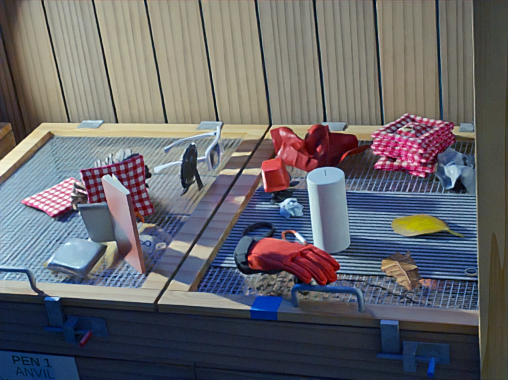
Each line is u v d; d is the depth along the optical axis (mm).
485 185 1456
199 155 2638
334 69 2477
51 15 2637
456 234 1980
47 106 2778
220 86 2591
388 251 1967
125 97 2690
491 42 1354
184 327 1896
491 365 1601
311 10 2422
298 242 1875
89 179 2164
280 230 2092
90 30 2624
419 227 2007
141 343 1947
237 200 2211
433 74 2409
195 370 1939
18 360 2064
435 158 2252
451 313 1744
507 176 1439
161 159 2678
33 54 2710
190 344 1912
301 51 2480
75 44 2658
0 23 2694
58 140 2672
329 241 1975
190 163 2287
